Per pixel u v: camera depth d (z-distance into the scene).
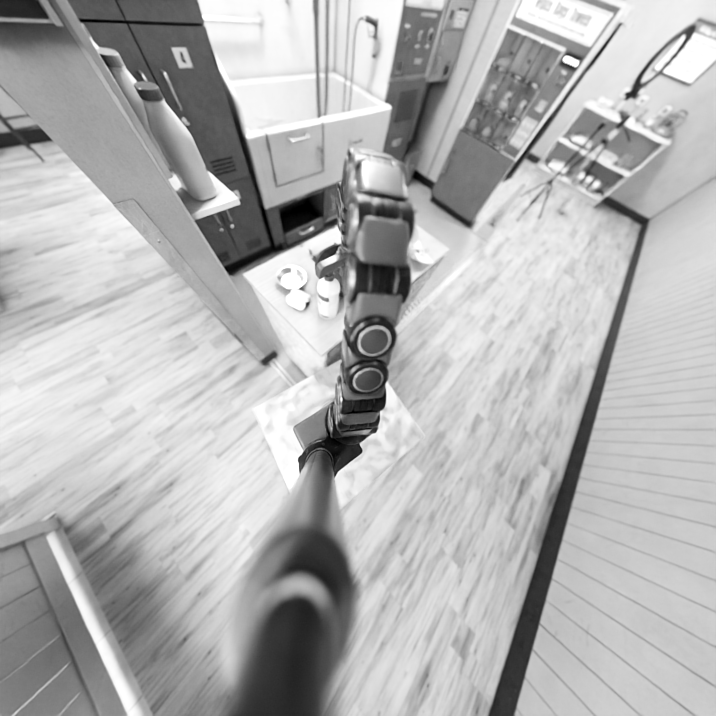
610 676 0.788
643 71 1.771
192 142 0.470
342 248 0.537
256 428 1.284
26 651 0.703
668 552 0.894
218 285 0.733
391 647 0.981
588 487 1.294
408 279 0.186
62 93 0.306
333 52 1.717
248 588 0.077
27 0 0.245
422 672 0.962
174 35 0.793
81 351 1.313
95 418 1.177
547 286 2.362
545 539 1.265
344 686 0.909
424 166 2.754
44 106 0.304
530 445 1.518
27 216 1.673
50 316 1.374
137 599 0.921
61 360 1.274
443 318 1.910
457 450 1.420
